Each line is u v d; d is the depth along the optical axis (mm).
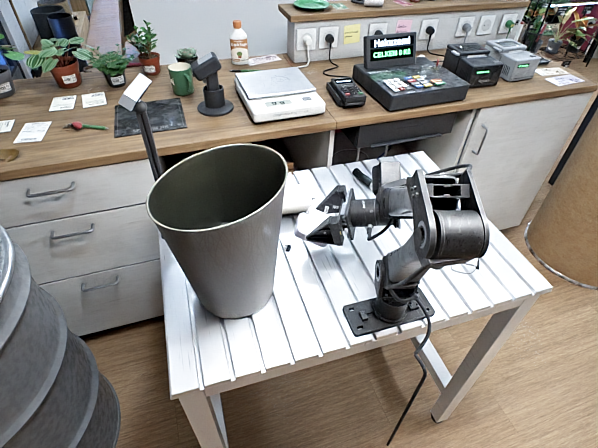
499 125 1586
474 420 1501
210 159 754
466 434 1463
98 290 1465
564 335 1787
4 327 845
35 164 1079
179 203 740
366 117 1334
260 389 1566
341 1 1705
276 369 753
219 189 803
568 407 1547
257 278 746
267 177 785
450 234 489
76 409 1146
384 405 1534
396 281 725
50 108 1310
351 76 1582
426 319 830
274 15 2074
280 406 1519
